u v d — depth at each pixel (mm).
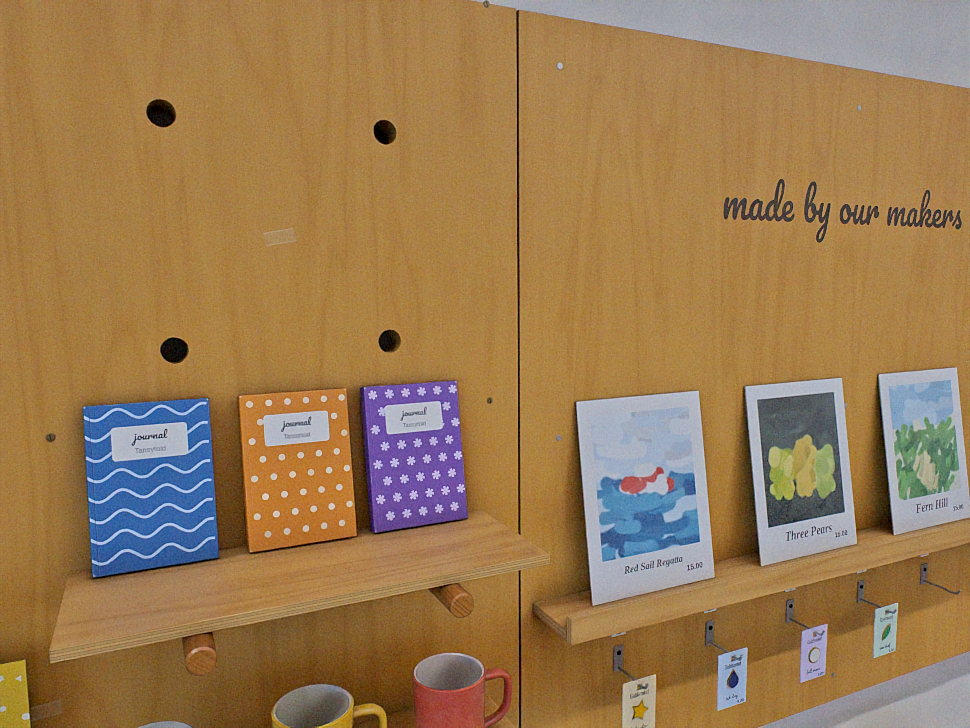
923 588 1329
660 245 999
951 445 1283
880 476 1247
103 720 751
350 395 830
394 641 884
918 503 1236
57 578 720
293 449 782
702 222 1026
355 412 835
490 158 877
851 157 1142
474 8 850
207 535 738
